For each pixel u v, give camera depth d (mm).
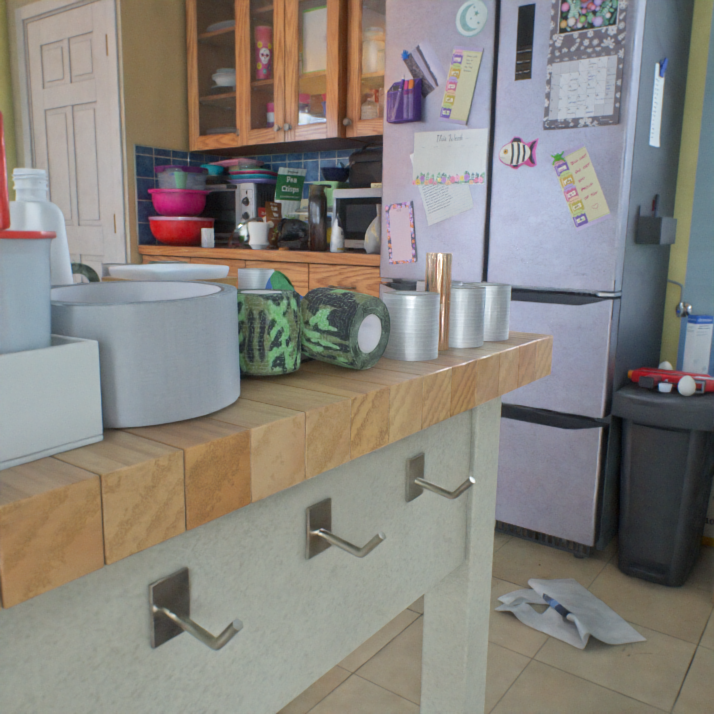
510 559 2103
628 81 1783
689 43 2238
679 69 2171
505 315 595
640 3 1757
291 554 424
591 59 1825
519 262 2027
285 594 424
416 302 490
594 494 1985
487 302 588
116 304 306
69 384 282
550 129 1915
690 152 2323
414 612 1801
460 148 2090
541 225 1972
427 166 2166
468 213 2105
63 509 247
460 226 2127
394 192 2253
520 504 2131
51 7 3266
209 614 372
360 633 501
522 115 1963
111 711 326
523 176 1985
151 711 347
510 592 1909
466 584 639
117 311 307
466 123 2064
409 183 2215
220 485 310
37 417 272
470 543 631
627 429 1945
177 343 321
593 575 2012
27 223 502
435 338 505
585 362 1949
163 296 406
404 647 1648
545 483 2071
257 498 331
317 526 437
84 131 3275
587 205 1887
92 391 292
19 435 266
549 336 631
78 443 289
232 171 3255
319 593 453
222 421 335
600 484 1993
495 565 2064
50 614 294
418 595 568
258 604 404
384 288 2328
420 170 2183
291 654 436
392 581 530
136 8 3057
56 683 300
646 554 1952
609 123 1820
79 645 307
